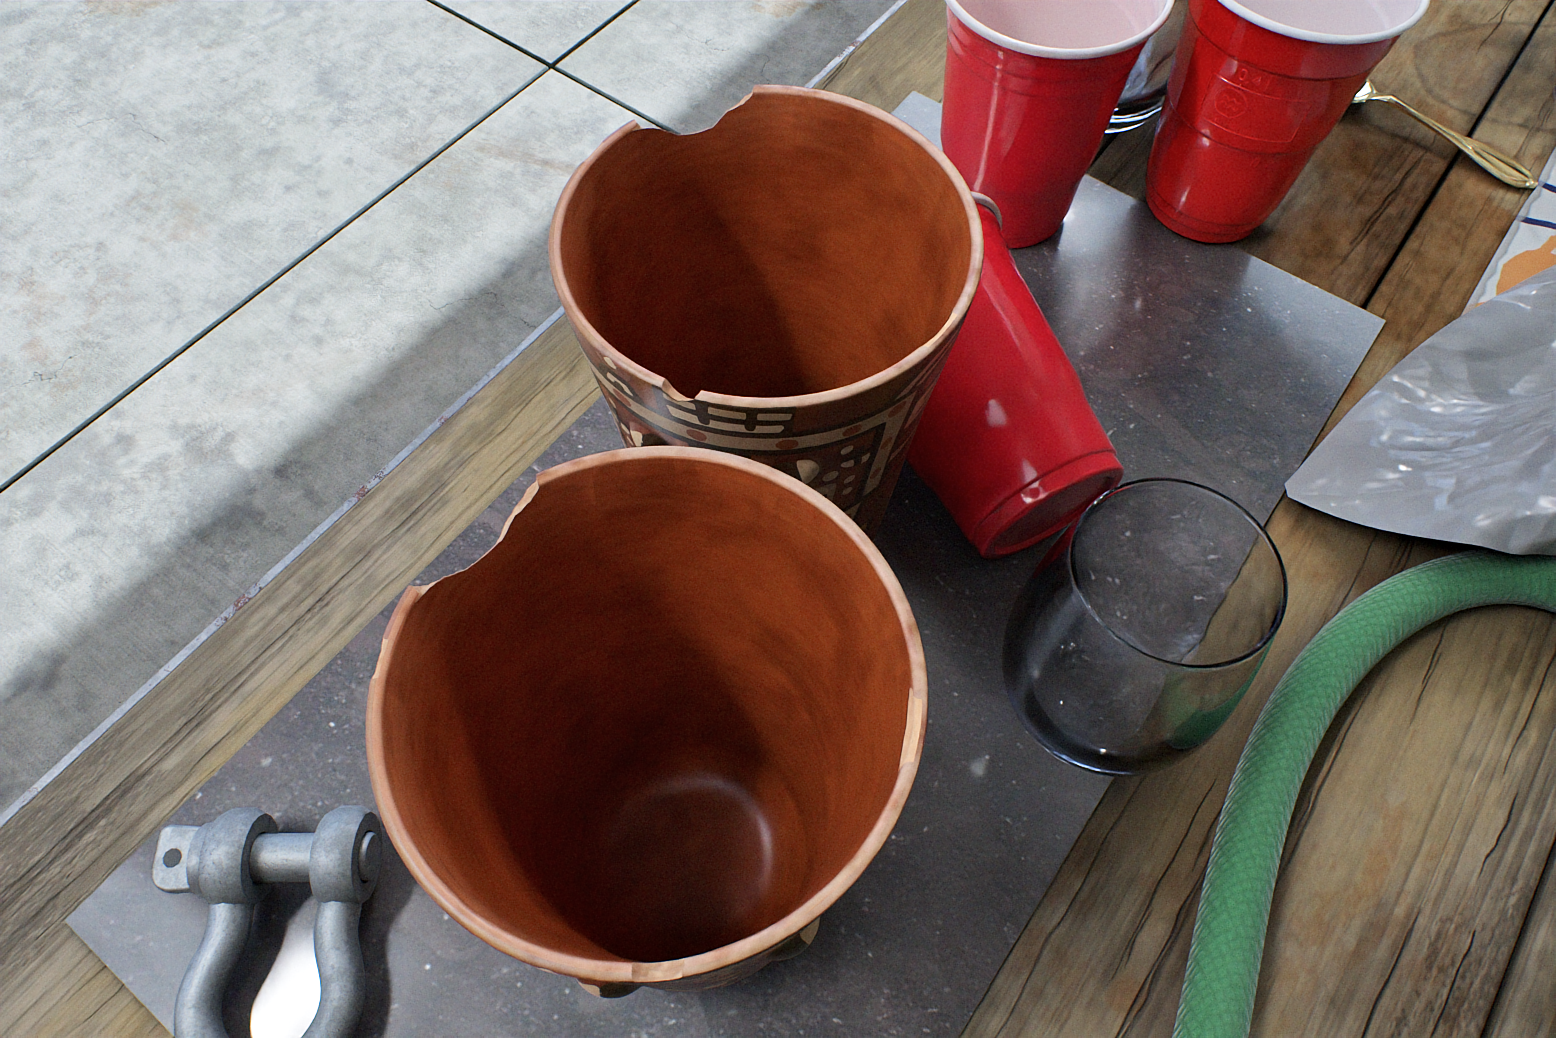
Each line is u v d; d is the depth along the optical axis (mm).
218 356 1633
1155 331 502
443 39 2006
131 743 403
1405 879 380
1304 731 385
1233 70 446
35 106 1909
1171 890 378
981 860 382
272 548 1470
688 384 410
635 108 1915
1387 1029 356
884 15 623
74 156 1846
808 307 392
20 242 1747
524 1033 353
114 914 371
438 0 2064
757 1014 356
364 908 372
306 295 1695
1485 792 396
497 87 1940
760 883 368
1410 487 435
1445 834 388
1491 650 424
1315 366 492
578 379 488
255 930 369
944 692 413
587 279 323
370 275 1716
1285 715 389
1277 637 426
